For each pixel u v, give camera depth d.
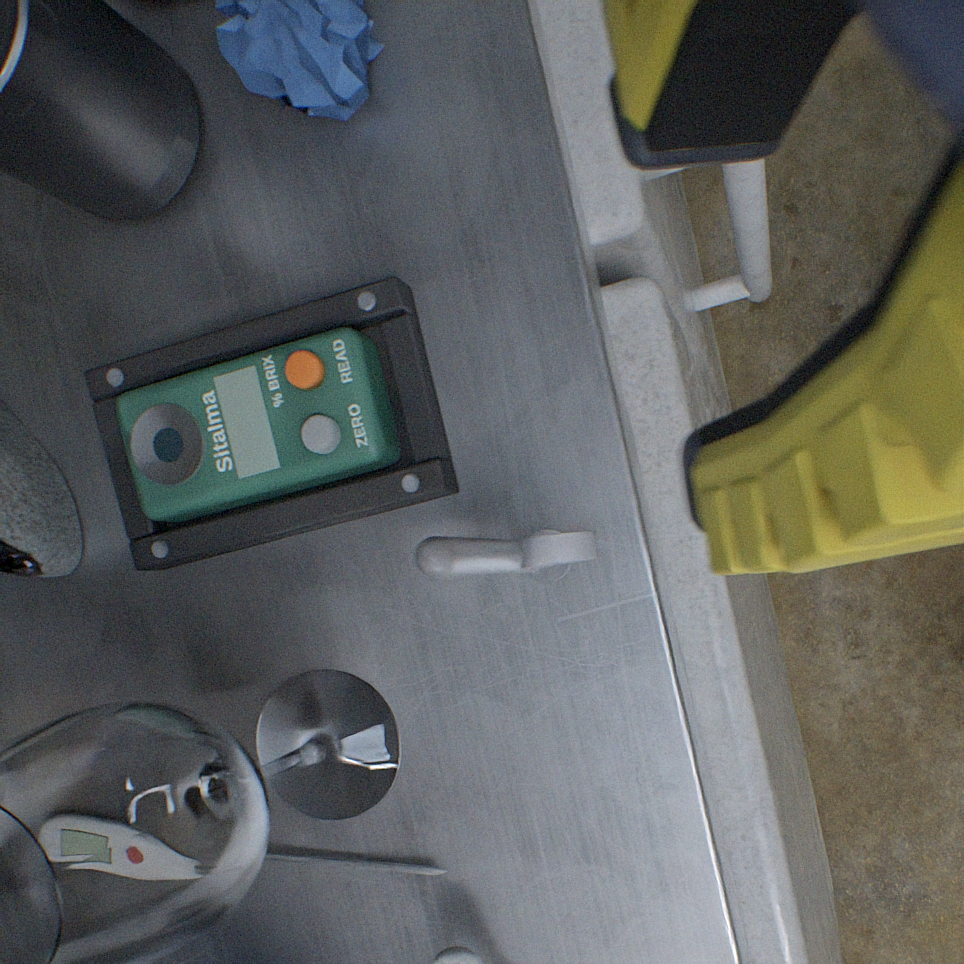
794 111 0.136
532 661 0.474
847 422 0.097
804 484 0.108
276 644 0.495
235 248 0.475
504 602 0.473
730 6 0.113
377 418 0.442
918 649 1.314
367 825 0.498
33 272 0.494
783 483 0.112
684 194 1.217
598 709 0.472
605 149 0.494
